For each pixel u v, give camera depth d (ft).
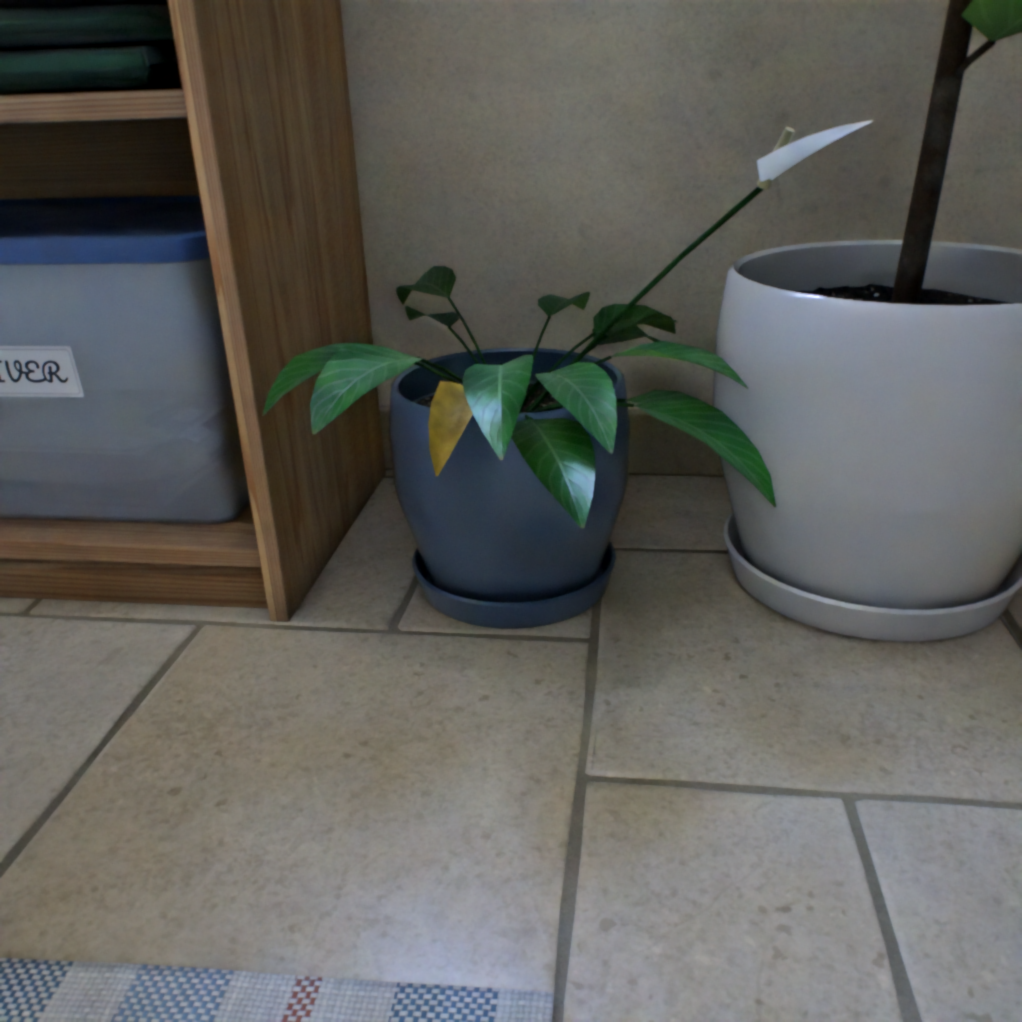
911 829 1.901
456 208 3.312
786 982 1.592
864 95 2.994
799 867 1.820
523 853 1.877
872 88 2.983
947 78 2.203
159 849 1.920
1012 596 2.544
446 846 1.901
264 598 2.773
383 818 1.980
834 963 1.623
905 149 3.044
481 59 3.099
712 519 3.243
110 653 2.596
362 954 1.672
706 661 2.465
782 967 1.619
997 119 2.973
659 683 2.383
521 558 2.511
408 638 2.616
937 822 1.916
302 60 2.698
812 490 2.361
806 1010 1.544
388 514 3.369
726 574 2.887
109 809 2.032
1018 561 2.691
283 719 2.300
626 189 3.209
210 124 2.149
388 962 1.655
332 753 2.177
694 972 1.616
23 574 2.854
